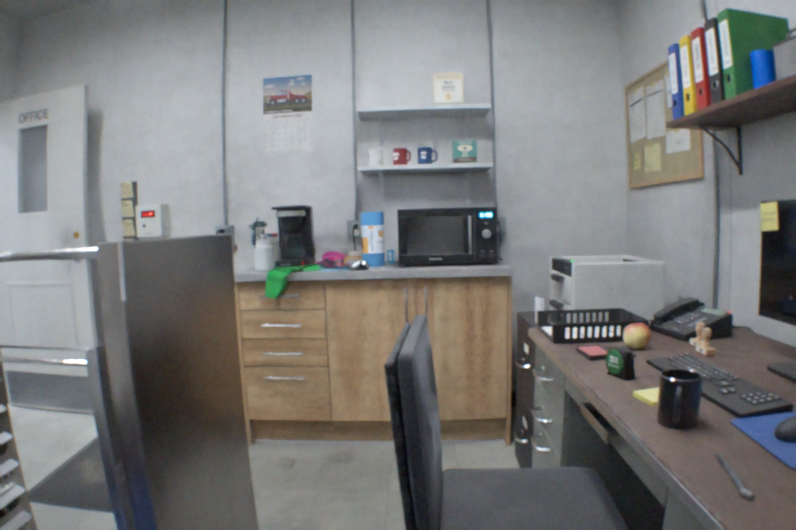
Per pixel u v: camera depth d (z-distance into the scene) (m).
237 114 2.996
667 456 0.776
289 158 3.012
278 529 1.825
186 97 2.996
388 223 3.028
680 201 2.290
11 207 2.829
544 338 1.673
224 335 0.931
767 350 1.346
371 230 2.640
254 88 2.978
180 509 0.691
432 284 2.484
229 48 2.959
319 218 3.039
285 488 2.152
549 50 2.898
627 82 2.818
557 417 1.532
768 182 1.596
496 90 2.934
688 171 2.167
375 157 2.793
